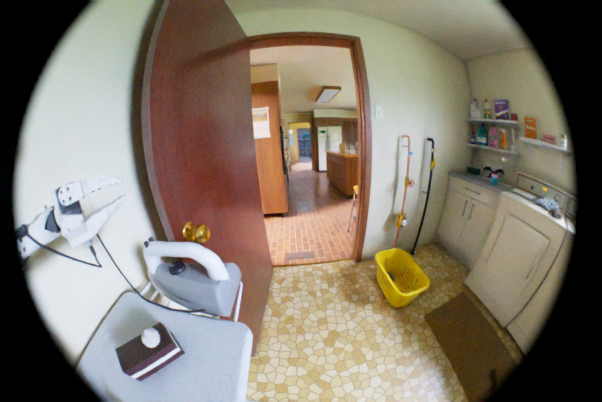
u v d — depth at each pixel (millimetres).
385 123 1057
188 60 311
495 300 342
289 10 712
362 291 1104
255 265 949
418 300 853
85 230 63
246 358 148
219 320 208
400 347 553
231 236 672
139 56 214
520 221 285
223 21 411
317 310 995
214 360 131
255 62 1711
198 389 74
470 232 911
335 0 589
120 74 176
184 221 379
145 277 311
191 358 122
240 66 718
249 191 949
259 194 1158
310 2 641
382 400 249
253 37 794
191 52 309
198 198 455
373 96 989
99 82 115
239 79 731
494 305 330
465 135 1060
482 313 401
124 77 196
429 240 1465
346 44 884
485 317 349
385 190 1235
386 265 1335
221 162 612
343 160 3030
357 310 939
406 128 1067
